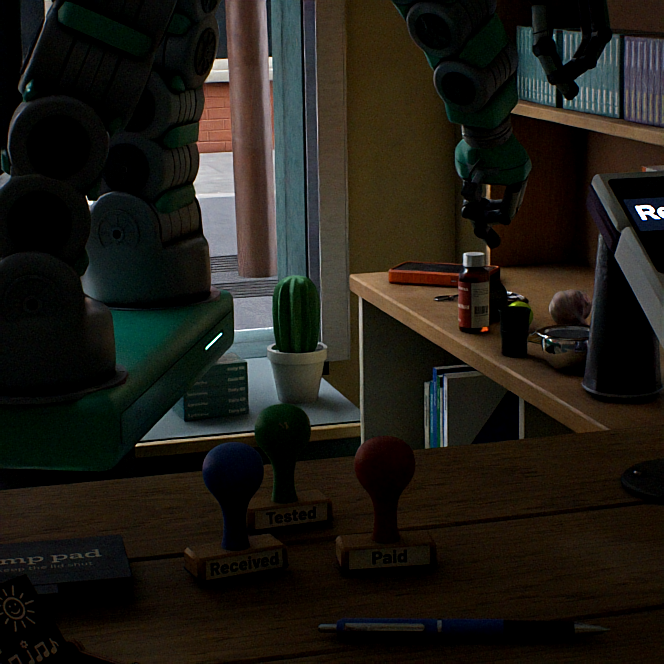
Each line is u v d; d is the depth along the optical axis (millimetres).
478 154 2016
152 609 873
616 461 1111
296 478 1089
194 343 1980
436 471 1098
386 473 900
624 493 1044
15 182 1634
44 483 1896
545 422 2003
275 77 3300
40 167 1633
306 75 3105
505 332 2061
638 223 1037
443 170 3232
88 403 1658
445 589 893
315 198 3153
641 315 1826
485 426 2508
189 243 2103
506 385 2009
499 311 2062
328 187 3074
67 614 867
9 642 705
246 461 896
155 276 2061
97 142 1642
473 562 932
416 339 2647
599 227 1068
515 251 2665
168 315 2025
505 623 820
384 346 2634
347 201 3088
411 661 801
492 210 2088
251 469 897
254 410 2821
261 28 6856
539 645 816
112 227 2057
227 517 909
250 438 2683
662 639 819
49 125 1629
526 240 2666
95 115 1639
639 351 1832
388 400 2653
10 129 1631
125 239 2055
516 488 1059
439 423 2534
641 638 821
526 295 2435
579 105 2356
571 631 817
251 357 3201
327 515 993
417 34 1923
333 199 3080
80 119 1634
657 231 1035
